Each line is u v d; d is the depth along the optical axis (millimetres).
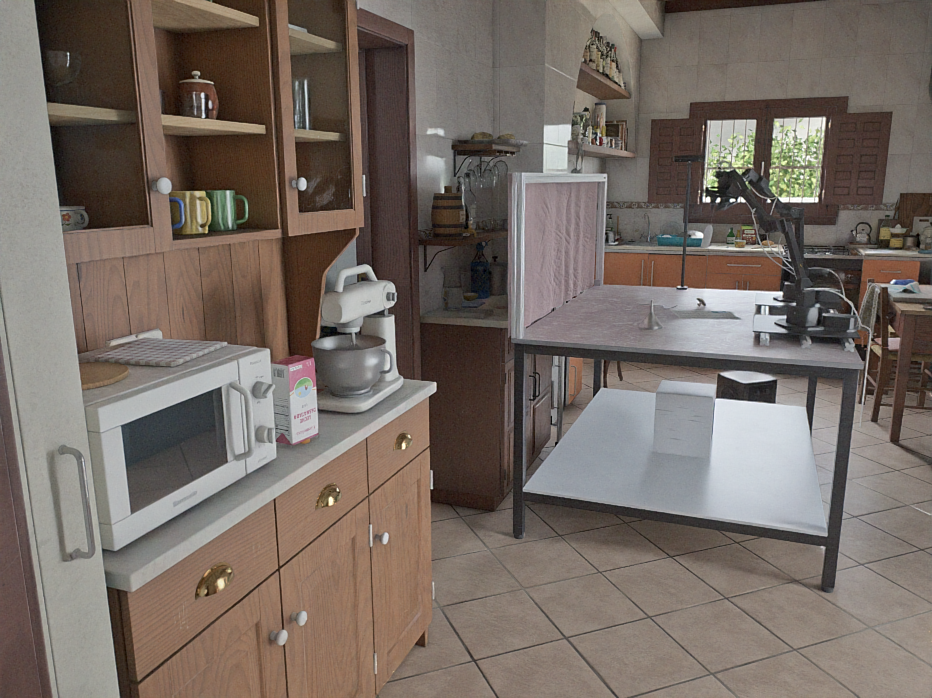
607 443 3666
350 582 1904
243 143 1855
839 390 5392
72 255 1286
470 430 3400
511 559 3025
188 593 1327
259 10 1764
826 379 5687
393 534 2117
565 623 2587
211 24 1749
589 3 4790
